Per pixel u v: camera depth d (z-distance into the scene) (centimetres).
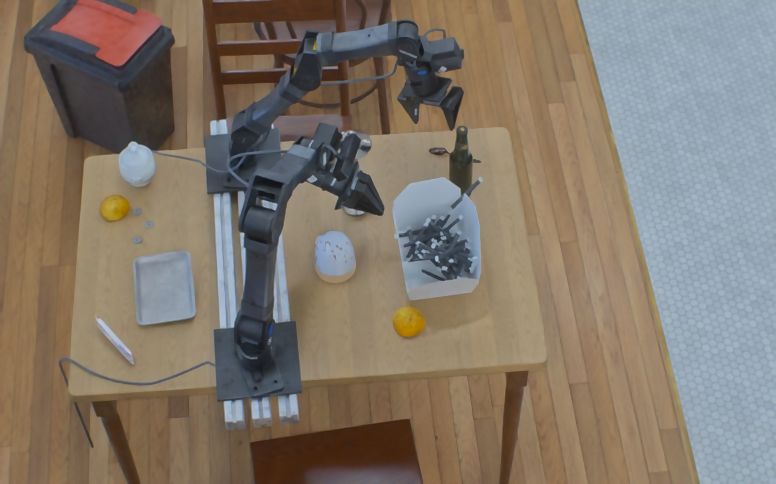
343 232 334.4
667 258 421.9
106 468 380.3
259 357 301.0
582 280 417.3
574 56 474.7
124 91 410.2
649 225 429.7
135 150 336.1
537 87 465.9
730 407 389.6
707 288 414.9
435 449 383.1
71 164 448.0
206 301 322.6
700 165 444.4
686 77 468.4
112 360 312.9
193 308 319.2
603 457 380.7
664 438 383.9
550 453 381.8
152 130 440.7
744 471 377.0
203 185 343.9
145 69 414.0
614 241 426.1
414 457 329.8
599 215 432.4
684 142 450.4
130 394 308.4
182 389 308.5
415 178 344.3
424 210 327.1
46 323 410.0
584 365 399.1
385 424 335.4
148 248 332.2
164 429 387.8
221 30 484.8
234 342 300.7
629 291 414.7
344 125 394.4
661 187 438.9
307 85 315.2
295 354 307.9
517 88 465.7
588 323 407.8
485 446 383.4
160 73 427.4
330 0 369.0
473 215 315.3
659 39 479.7
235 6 369.4
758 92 464.0
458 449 383.1
